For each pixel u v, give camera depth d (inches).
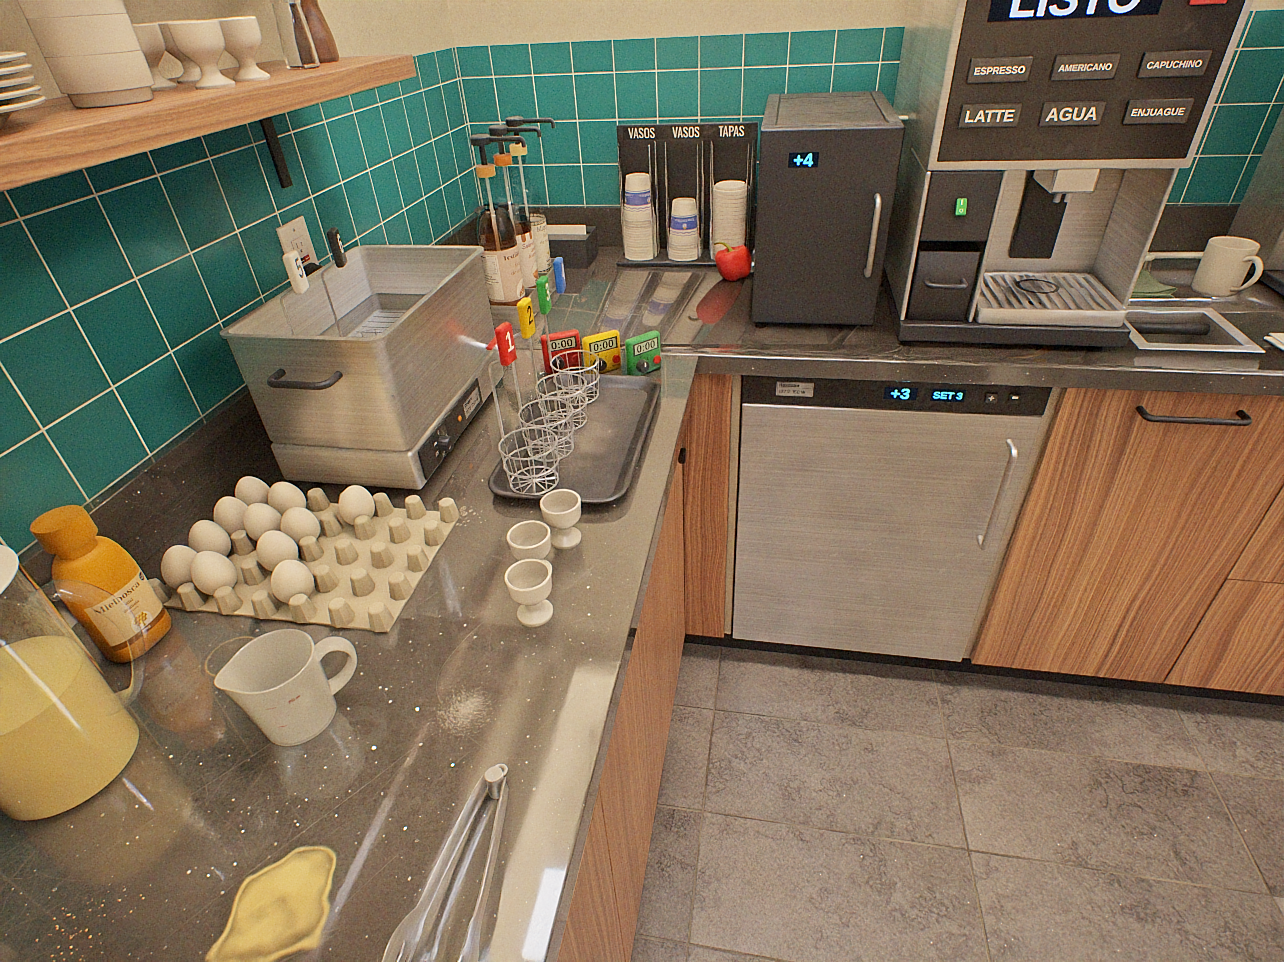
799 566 63.48
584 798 23.79
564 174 70.59
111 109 25.41
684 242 66.01
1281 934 50.85
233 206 40.25
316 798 24.26
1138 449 51.11
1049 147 42.17
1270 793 59.31
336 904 21.39
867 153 46.02
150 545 35.32
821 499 58.73
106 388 33.27
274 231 43.66
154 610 30.11
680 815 60.27
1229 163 60.12
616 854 39.59
